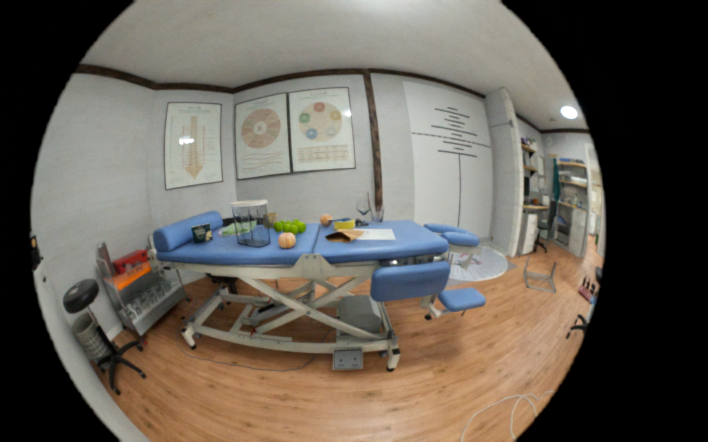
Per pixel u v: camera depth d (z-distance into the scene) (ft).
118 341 1.953
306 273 2.168
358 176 6.589
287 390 2.187
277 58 4.468
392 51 3.904
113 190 2.786
